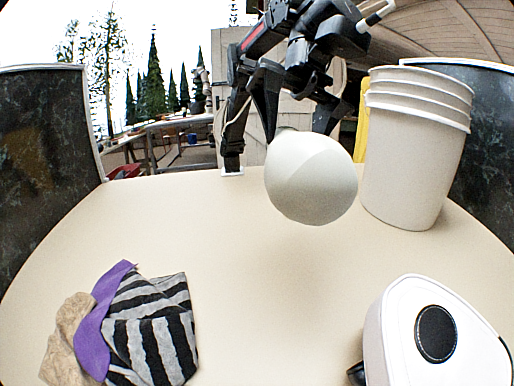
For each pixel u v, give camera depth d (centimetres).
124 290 22.4
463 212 41.7
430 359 7.3
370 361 10.7
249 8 440.9
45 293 18.3
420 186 31.8
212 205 50.8
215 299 25.9
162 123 203.5
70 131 45.6
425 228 36.1
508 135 19.3
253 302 25.5
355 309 22.9
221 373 15.8
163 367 13.3
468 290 18.5
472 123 34.1
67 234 36.0
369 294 24.8
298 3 16.8
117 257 31.8
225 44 146.8
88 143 57.9
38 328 11.2
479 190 35.5
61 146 41.7
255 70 17.8
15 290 13.8
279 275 30.1
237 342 19.8
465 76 29.9
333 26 11.8
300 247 36.0
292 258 33.5
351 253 33.5
